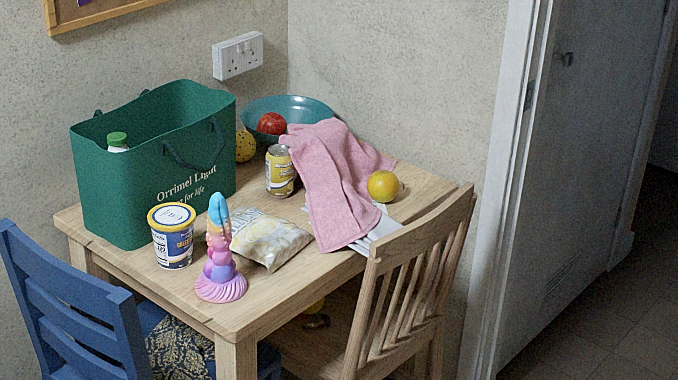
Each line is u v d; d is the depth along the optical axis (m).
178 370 1.950
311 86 2.399
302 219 1.985
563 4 2.068
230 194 2.053
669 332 2.850
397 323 2.025
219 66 2.190
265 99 2.347
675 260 3.203
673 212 3.490
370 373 1.988
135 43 1.991
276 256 1.798
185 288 1.754
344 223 1.877
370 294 1.787
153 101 1.986
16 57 1.767
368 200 2.061
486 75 2.012
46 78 1.841
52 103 1.876
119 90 2.005
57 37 1.825
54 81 1.859
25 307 1.816
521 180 2.105
